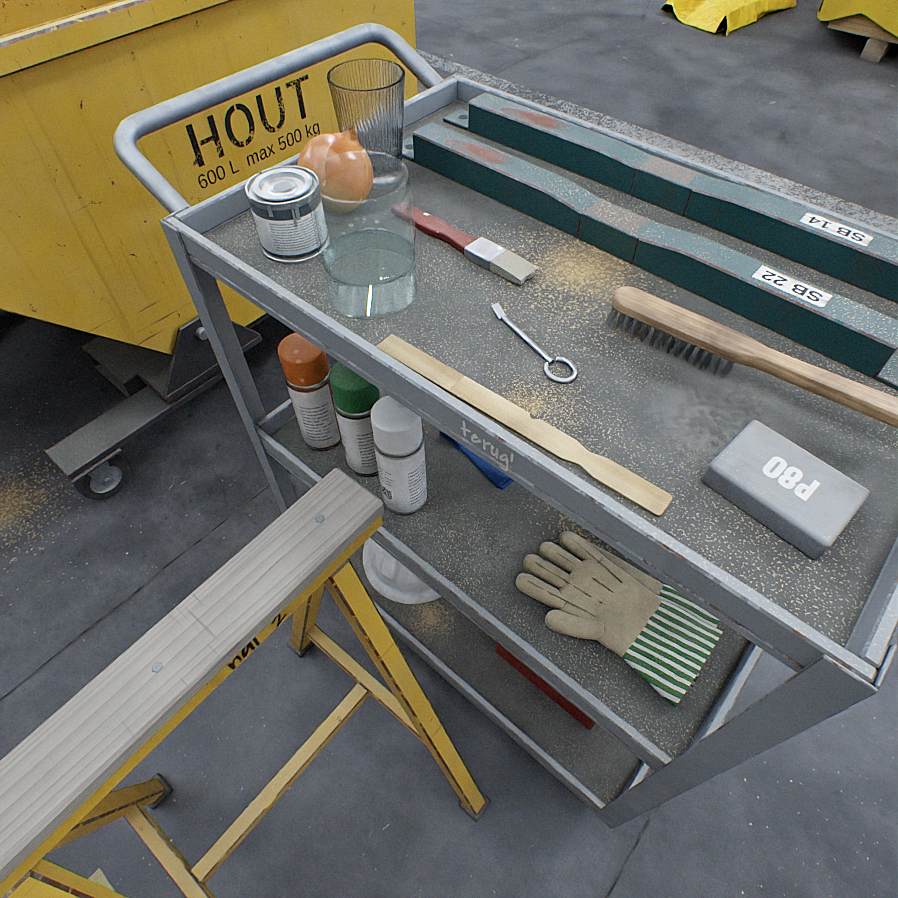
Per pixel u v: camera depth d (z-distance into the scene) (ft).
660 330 1.855
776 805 3.619
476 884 3.397
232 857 3.477
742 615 1.354
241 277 2.054
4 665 4.145
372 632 2.336
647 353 1.911
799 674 1.327
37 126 3.125
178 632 1.764
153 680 1.682
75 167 3.364
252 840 3.528
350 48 2.873
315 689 4.046
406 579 3.784
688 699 2.417
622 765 3.344
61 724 1.612
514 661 3.586
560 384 1.832
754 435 1.609
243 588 1.847
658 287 2.107
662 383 1.833
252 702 3.996
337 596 2.183
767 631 1.329
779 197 2.285
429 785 3.699
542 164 2.614
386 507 2.967
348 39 2.829
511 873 3.427
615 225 2.146
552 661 2.512
